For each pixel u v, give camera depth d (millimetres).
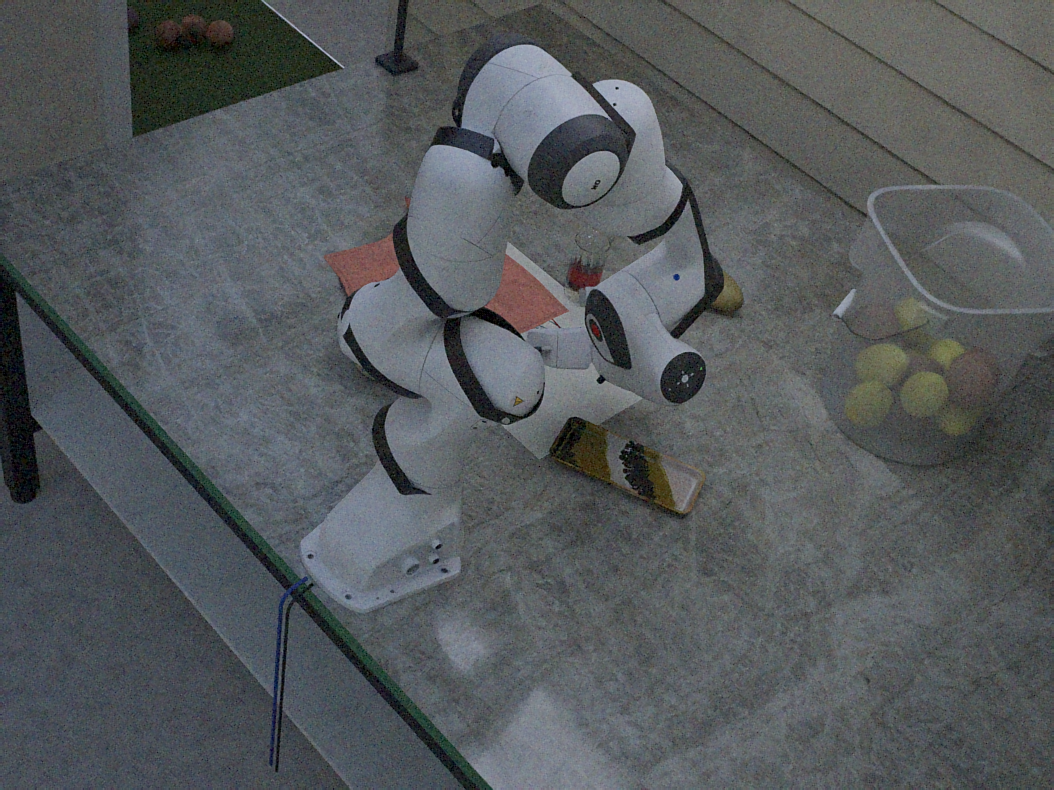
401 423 1675
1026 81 2356
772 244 2448
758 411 2135
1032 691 1835
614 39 3058
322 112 2512
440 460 1679
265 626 2272
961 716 1788
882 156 2643
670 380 1716
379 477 1748
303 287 2168
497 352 1567
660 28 2938
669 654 1783
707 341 2233
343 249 2249
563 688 1720
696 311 1761
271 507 1848
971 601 1930
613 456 2008
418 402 1687
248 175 2346
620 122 1420
